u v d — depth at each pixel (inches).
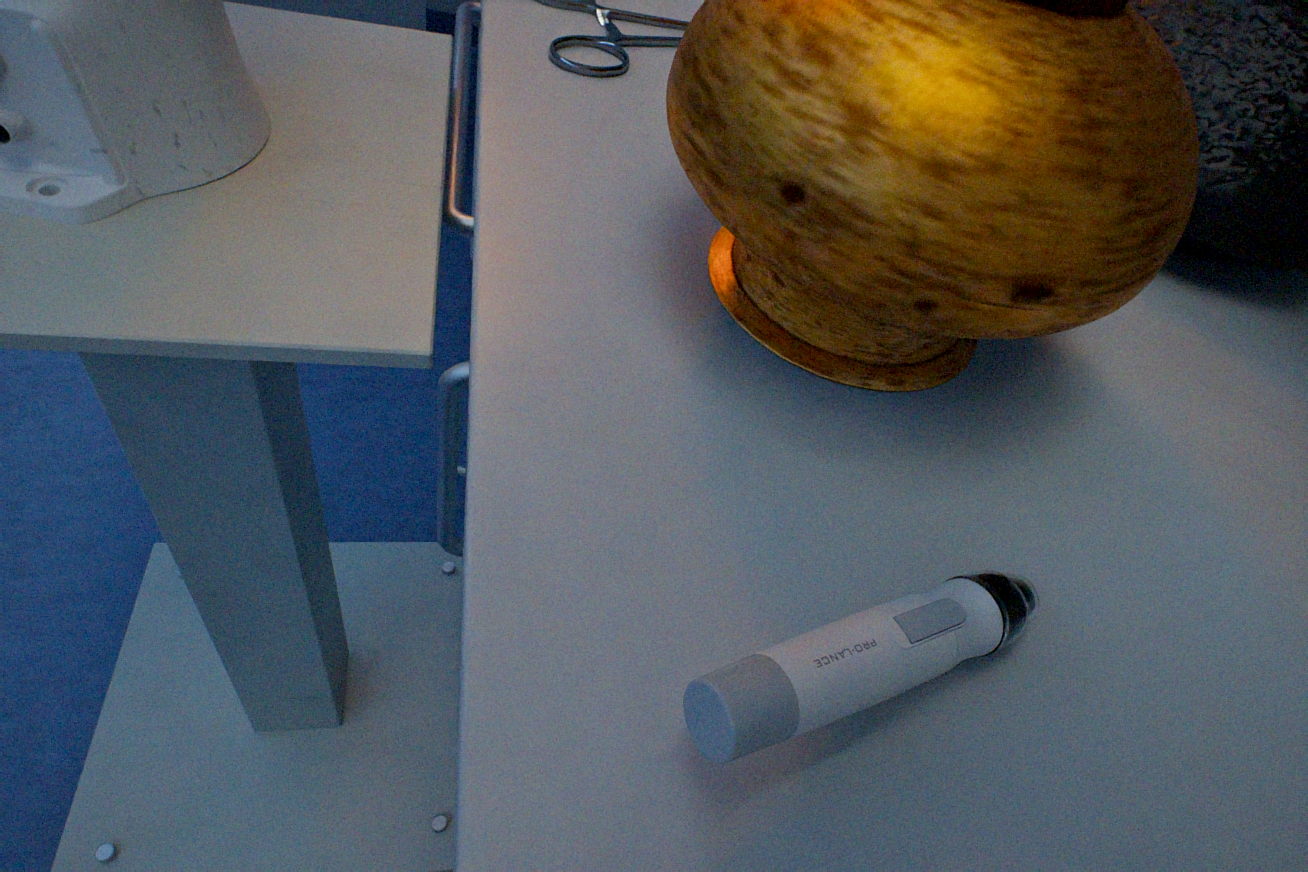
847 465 8.58
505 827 5.56
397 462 50.29
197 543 25.72
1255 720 7.52
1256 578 8.78
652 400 8.60
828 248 7.14
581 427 8.13
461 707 6.08
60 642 39.14
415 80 20.69
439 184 17.90
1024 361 10.54
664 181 11.59
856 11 6.89
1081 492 9.09
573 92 12.78
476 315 8.91
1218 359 11.60
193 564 26.59
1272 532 9.34
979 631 6.68
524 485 7.51
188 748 36.83
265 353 13.92
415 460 50.68
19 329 12.89
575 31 14.30
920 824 6.20
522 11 14.39
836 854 5.92
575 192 10.91
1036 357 10.66
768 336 9.58
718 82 7.50
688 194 11.49
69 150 14.65
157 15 14.14
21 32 13.05
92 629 39.85
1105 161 6.73
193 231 15.23
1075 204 6.73
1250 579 8.75
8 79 13.65
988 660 7.32
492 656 6.35
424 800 37.49
